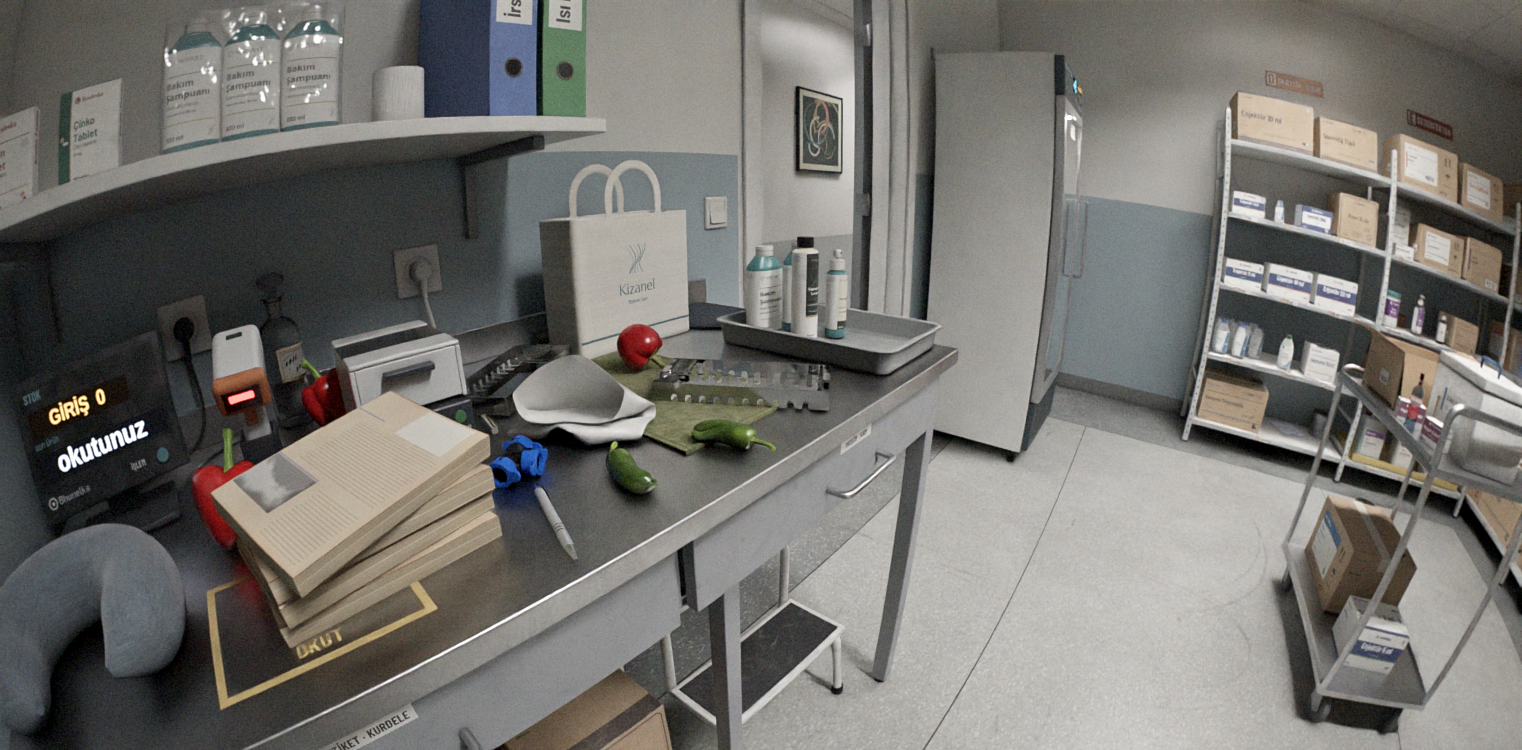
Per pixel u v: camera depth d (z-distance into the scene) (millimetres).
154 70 386
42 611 154
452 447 428
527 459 546
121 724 160
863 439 783
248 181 541
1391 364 859
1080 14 2558
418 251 830
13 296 267
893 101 2106
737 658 699
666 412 714
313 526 308
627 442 640
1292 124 1702
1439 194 1133
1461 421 527
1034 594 1564
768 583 1699
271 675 261
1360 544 932
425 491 386
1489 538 969
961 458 2472
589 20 964
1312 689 896
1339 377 1138
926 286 2569
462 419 592
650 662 1375
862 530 1966
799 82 3602
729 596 649
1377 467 1692
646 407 681
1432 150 1092
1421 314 1381
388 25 671
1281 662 1038
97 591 211
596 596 424
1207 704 1008
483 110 605
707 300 1433
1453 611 796
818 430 670
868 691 1271
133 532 255
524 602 377
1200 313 2639
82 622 199
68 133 216
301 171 597
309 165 560
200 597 308
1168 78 2354
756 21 1307
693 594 558
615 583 438
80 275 371
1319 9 1495
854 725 1171
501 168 920
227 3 441
